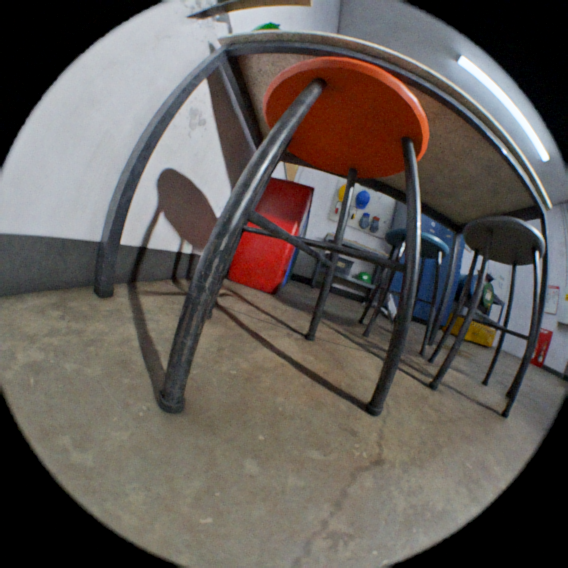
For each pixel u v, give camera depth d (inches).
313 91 5.62
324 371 11.96
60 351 3.34
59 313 4.93
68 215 6.06
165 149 12.89
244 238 35.91
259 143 27.13
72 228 6.80
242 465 3.73
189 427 4.50
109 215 8.78
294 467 4.07
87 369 3.91
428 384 11.94
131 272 14.73
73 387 2.69
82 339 5.01
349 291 99.06
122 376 4.97
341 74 5.00
